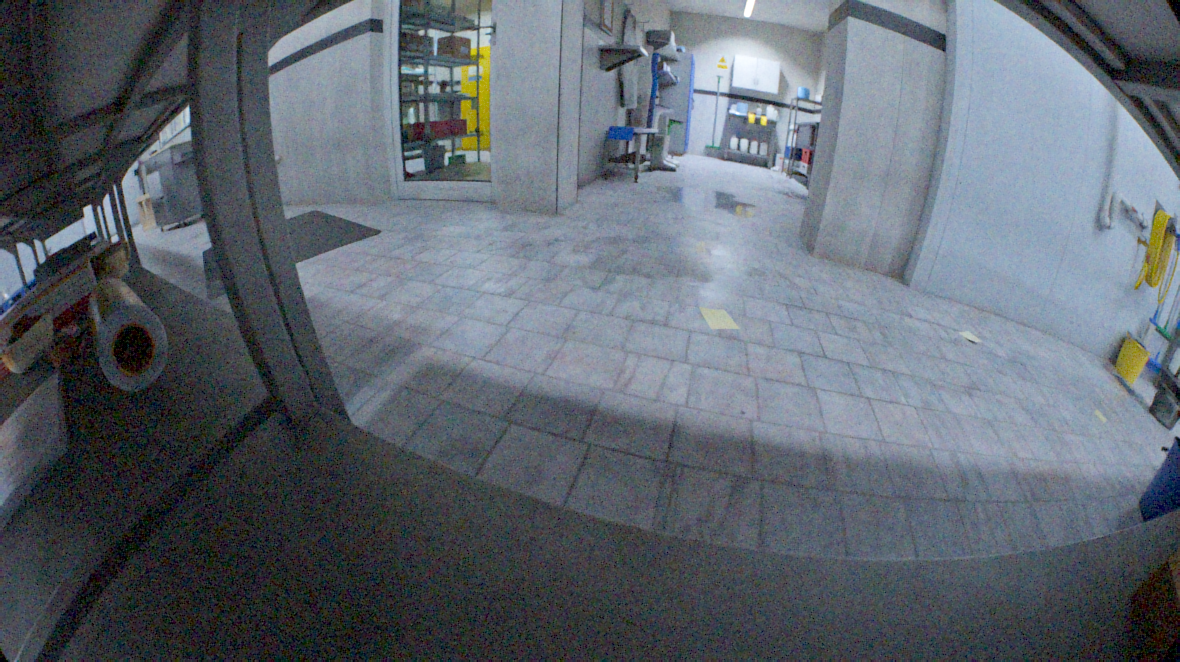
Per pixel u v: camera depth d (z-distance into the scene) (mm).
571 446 629
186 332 469
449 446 610
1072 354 910
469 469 571
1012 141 844
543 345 890
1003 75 713
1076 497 317
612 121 3125
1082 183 662
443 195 2230
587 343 905
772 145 5563
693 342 925
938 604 167
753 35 4996
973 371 817
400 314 990
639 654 187
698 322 1012
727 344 922
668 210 2154
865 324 1052
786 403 729
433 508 280
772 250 1635
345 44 1707
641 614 213
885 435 628
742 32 5032
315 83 1905
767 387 776
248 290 268
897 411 689
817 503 510
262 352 294
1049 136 698
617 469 589
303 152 2232
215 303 1018
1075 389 667
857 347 928
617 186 2772
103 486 169
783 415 698
